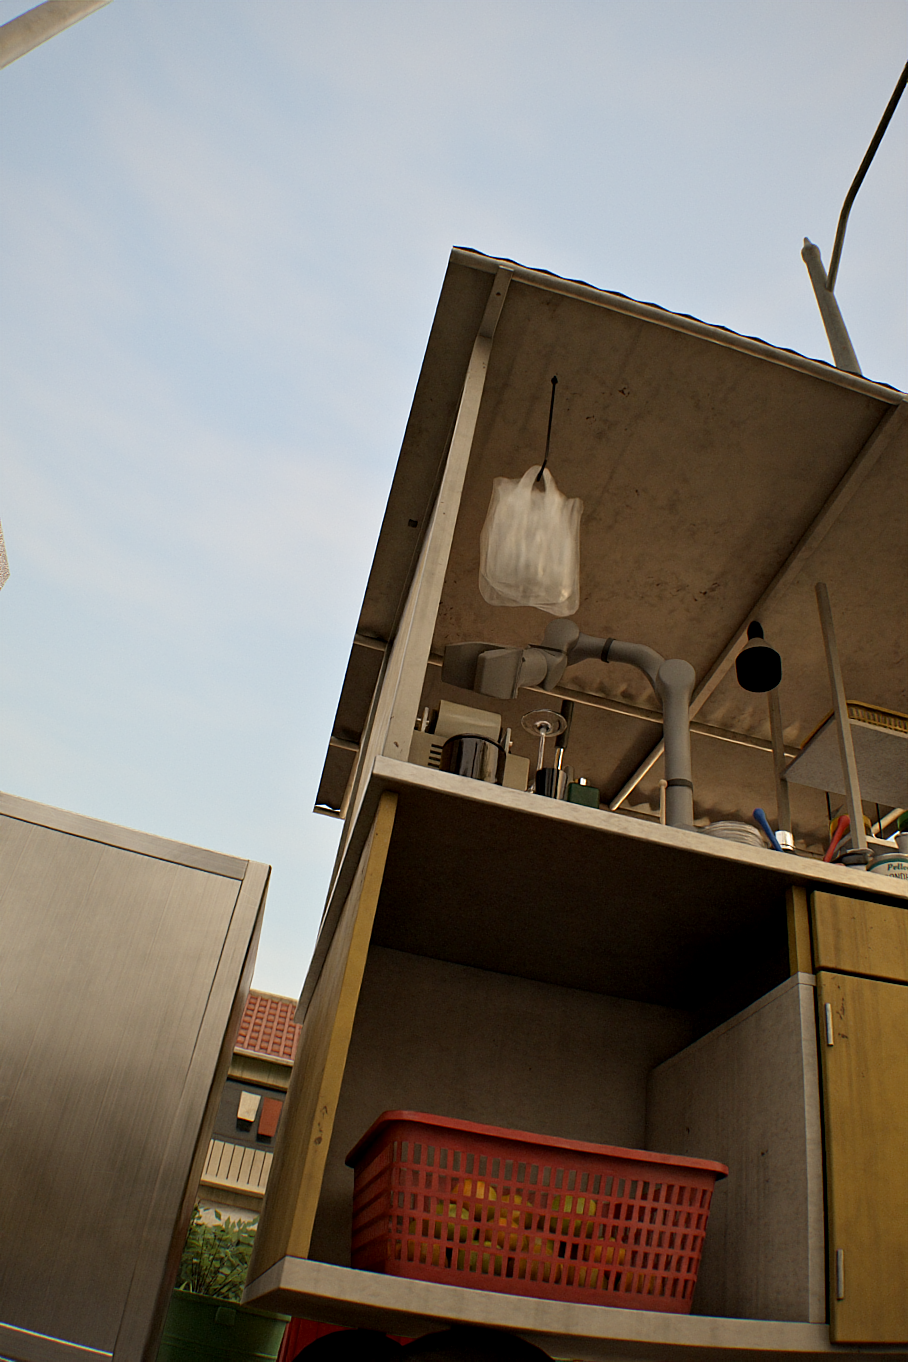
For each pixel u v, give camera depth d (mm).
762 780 2809
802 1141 965
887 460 1889
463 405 1624
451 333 1833
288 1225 840
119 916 1364
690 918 1276
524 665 1606
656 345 1776
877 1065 1017
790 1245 915
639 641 2405
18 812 1423
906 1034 1050
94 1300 1032
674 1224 1019
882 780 2018
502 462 2045
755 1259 969
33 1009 1246
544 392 1905
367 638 2514
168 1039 1269
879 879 1177
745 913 1246
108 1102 1194
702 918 1272
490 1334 832
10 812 1419
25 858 1381
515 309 1764
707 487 2020
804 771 2030
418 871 1274
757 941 1307
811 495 1995
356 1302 772
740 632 2298
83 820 1443
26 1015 1238
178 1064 1251
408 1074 1366
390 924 1418
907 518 1996
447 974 1482
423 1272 856
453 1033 1422
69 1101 1181
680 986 1459
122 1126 1179
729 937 1307
